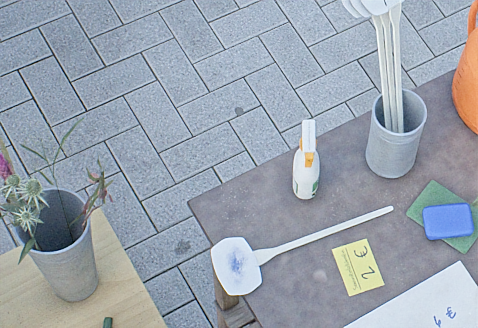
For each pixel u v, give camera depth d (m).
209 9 3.502
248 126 3.320
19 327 2.207
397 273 2.300
